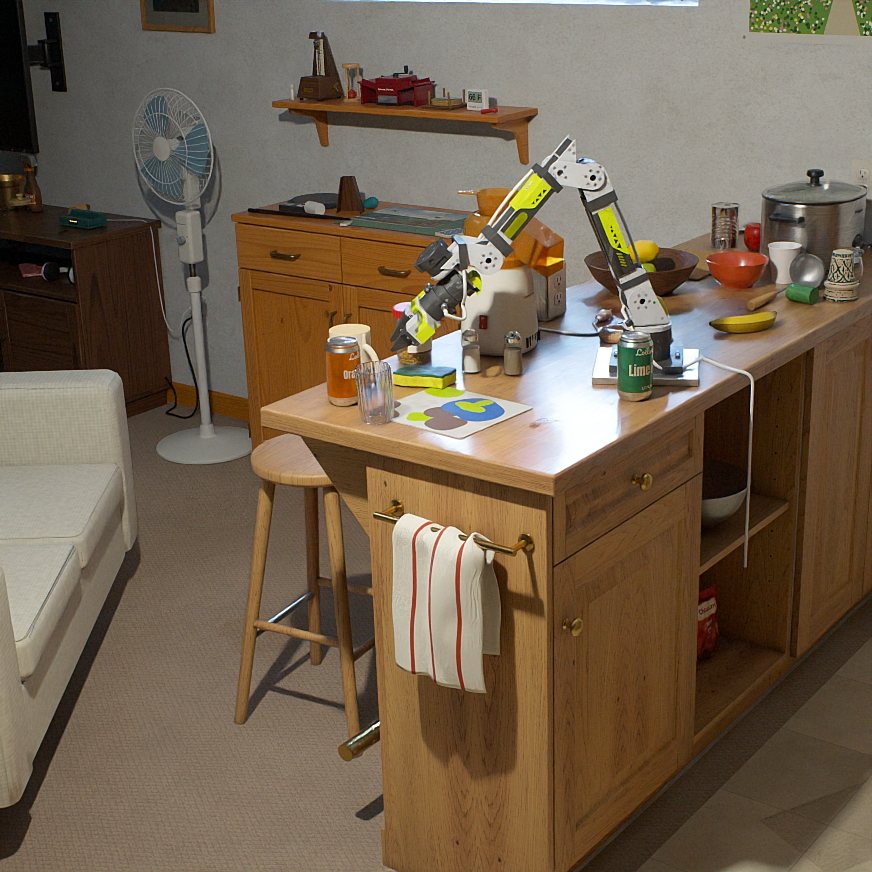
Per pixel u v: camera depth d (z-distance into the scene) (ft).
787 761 10.888
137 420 18.705
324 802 10.590
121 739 11.480
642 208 14.324
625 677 9.298
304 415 9.038
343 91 16.150
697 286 11.712
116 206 18.954
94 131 18.799
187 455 17.227
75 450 13.238
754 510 11.018
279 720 11.684
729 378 9.485
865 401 11.787
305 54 16.323
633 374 9.004
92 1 18.137
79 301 17.750
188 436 17.688
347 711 11.080
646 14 13.699
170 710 11.879
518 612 8.489
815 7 12.702
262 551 11.210
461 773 9.157
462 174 15.506
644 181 14.225
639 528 9.072
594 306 11.232
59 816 10.511
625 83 14.041
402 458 8.599
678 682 9.945
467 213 15.404
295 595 13.805
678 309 11.078
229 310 18.237
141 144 18.338
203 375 17.347
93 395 13.077
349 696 11.048
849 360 11.384
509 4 14.560
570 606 8.563
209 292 18.361
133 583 14.158
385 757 9.540
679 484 9.399
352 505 9.262
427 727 9.222
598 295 11.539
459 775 9.173
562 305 10.943
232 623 13.302
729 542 10.490
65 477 12.759
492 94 14.989
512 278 9.886
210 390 18.855
